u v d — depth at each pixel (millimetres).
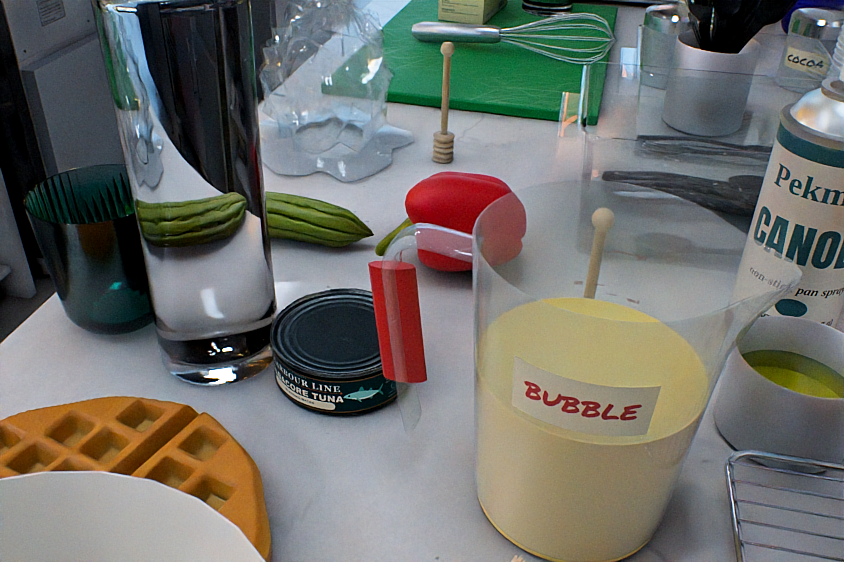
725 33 773
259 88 3084
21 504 211
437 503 404
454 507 402
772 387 406
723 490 416
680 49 786
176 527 208
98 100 2122
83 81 2047
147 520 211
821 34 887
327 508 400
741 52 815
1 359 491
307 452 432
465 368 495
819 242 451
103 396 465
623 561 377
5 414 451
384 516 397
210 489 387
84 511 213
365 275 581
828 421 403
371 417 456
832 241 449
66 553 216
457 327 530
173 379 479
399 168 734
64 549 216
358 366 447
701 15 751
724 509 405
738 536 364
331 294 505
